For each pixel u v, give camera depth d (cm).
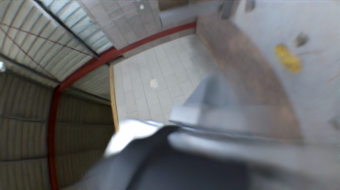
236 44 114.0
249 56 99.9
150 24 170.3
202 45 210.0
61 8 84.6
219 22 125.1
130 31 169.9
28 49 93.1
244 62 113.3
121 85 214.0
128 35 176.8
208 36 177.3
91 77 284.5
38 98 175.2
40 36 96.4
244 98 139.3
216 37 153.1
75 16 110.9
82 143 318.4
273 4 13.0
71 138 272.7
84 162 292.1
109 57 209.8
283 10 11.4
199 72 190.2
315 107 10.5
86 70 212.1
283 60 16.4
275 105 79.6
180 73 196.7
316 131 9.9
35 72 140.5
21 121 111.1
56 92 219.6
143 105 189.3
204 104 5.1
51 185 123.9
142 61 224.3
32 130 138.5
